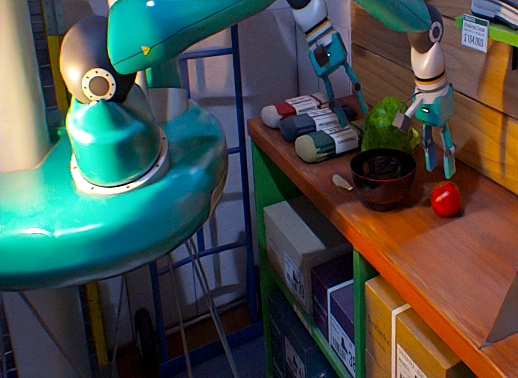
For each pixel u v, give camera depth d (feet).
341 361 4.595
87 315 6.717
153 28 2.693
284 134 5.055
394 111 4.347
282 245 5.384
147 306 7.113
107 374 5.491
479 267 3.415
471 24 3.677
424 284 3.272
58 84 4.720
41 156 3.442
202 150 3.486
